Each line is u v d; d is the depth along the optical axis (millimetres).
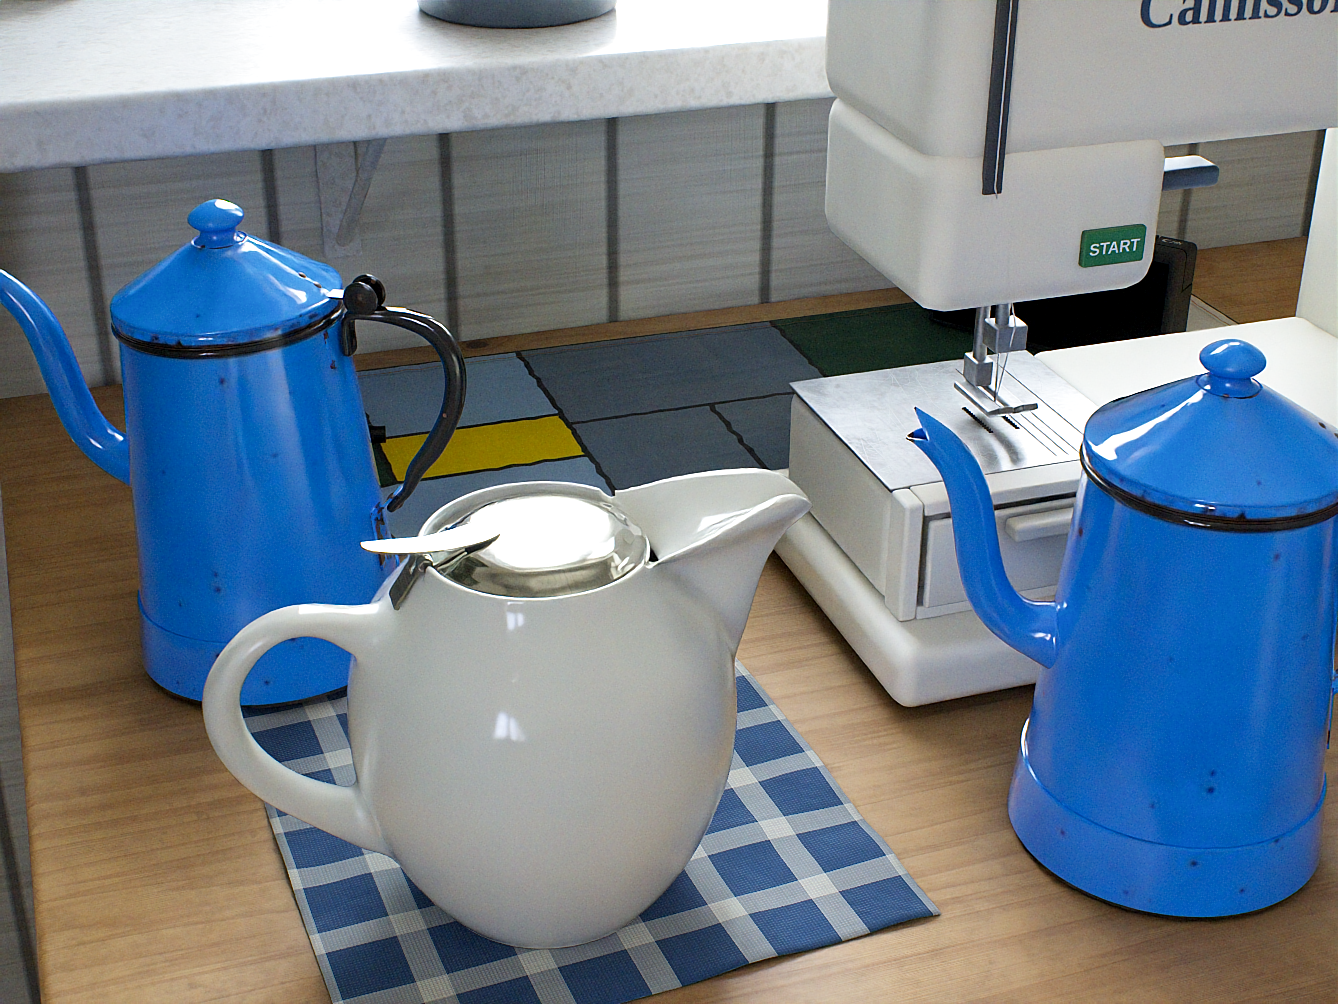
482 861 583
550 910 598
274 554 725
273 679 741
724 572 616
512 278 1097
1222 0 690
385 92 831
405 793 584
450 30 892
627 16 918
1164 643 611
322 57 849
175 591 736
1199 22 691
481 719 565
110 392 1014
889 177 715
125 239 1014
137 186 1004
